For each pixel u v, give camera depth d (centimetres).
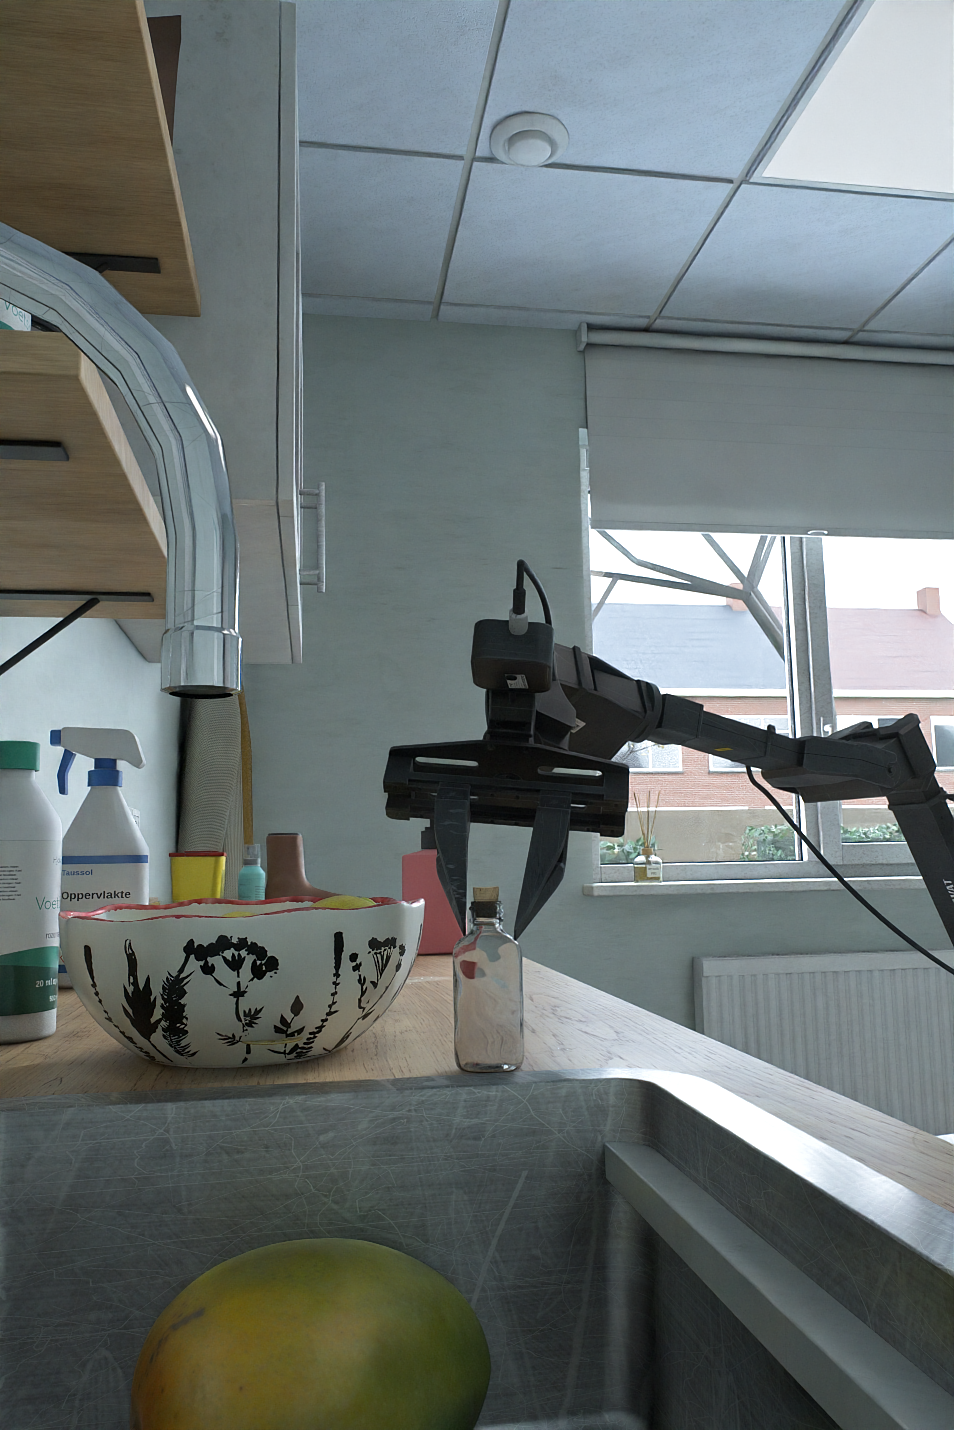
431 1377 41.7
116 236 102.7
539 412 308.5
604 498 306.3
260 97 126.0
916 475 323.0
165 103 107.3
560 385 310.6
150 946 58.2
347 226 260.7
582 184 246.1
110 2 75.0
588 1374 53.4
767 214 259.1
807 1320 33.9
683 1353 48.3
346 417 299.2
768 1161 41.2
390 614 293.9
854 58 207.6
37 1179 51.3
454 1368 43.0
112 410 66.2
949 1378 29.1
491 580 299.7
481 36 201.5
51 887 74.9
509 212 256.2
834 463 319.2
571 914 290.9
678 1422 48.3
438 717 292.2
